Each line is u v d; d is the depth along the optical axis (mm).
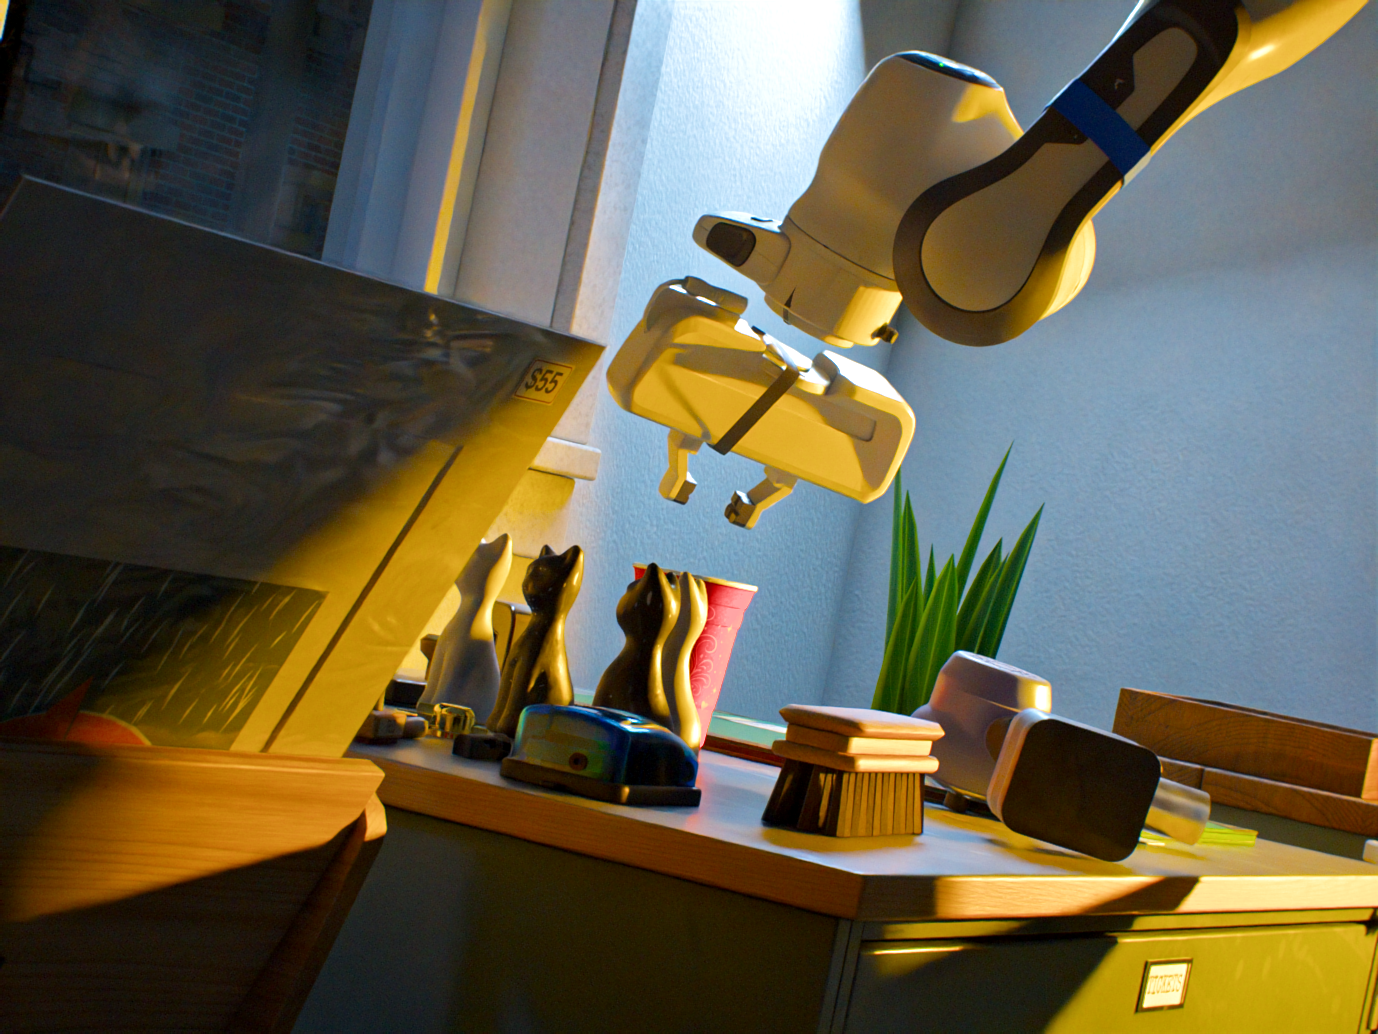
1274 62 2068
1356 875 2322
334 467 1395
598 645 2943
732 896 1631
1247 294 3207
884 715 1879
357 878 1569
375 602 1481
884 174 2143
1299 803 2574
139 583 1337
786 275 2174
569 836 1658
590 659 2935
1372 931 2433
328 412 1364
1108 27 3291
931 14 3311
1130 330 3254
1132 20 2048
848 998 1631
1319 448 3163
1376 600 3127
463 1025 1687
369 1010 1711
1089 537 3253
